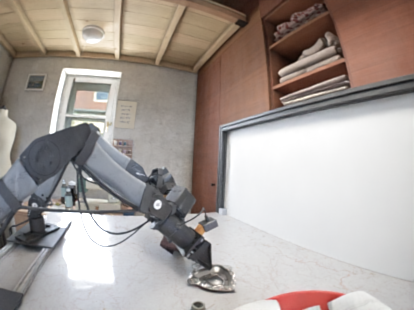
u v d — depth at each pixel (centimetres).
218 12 106.5
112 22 115.9
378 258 30.6
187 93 205.3
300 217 61.6
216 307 30.0
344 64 56.8
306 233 57.7
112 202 139.7
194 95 208.8
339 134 49.7
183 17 119.0
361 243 37.3
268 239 68.9
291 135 69.7
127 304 27.6
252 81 112.2
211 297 33.6
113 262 43.8
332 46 61.1
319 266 42.2
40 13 78.4
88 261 40.6
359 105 42.5
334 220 48.2
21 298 15.0
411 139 27.1
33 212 40.1
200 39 149.6
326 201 52.3
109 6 96.5
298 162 65.7
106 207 133.3
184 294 34.3
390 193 32.0
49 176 20.8
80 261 39.3
